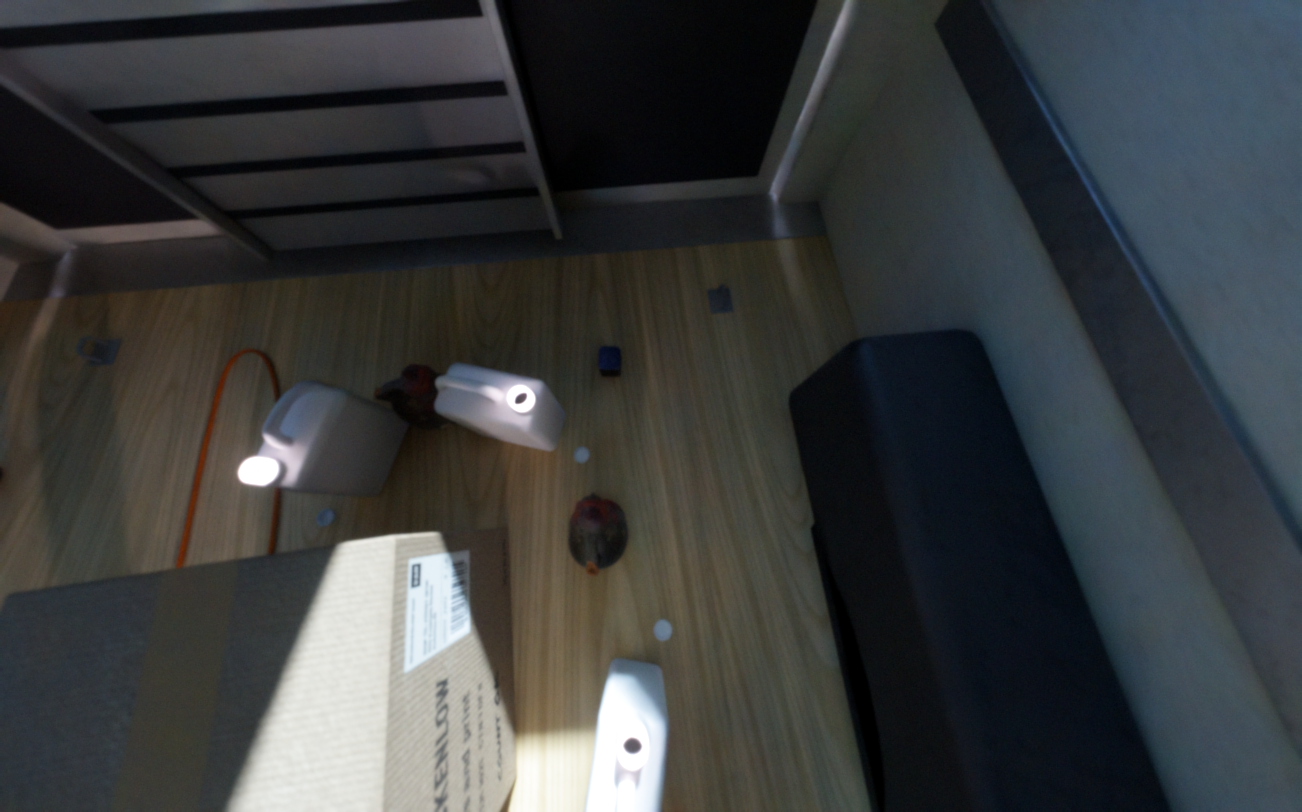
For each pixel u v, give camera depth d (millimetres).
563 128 752
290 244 863
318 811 322
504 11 519
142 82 547
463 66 565
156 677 352
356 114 614
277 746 335
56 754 335
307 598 371
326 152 669
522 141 682
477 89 592
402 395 681
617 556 625
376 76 567
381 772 331
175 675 352
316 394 604
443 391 604
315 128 629
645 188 926
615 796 448
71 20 479
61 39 492
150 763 332
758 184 946
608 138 780
